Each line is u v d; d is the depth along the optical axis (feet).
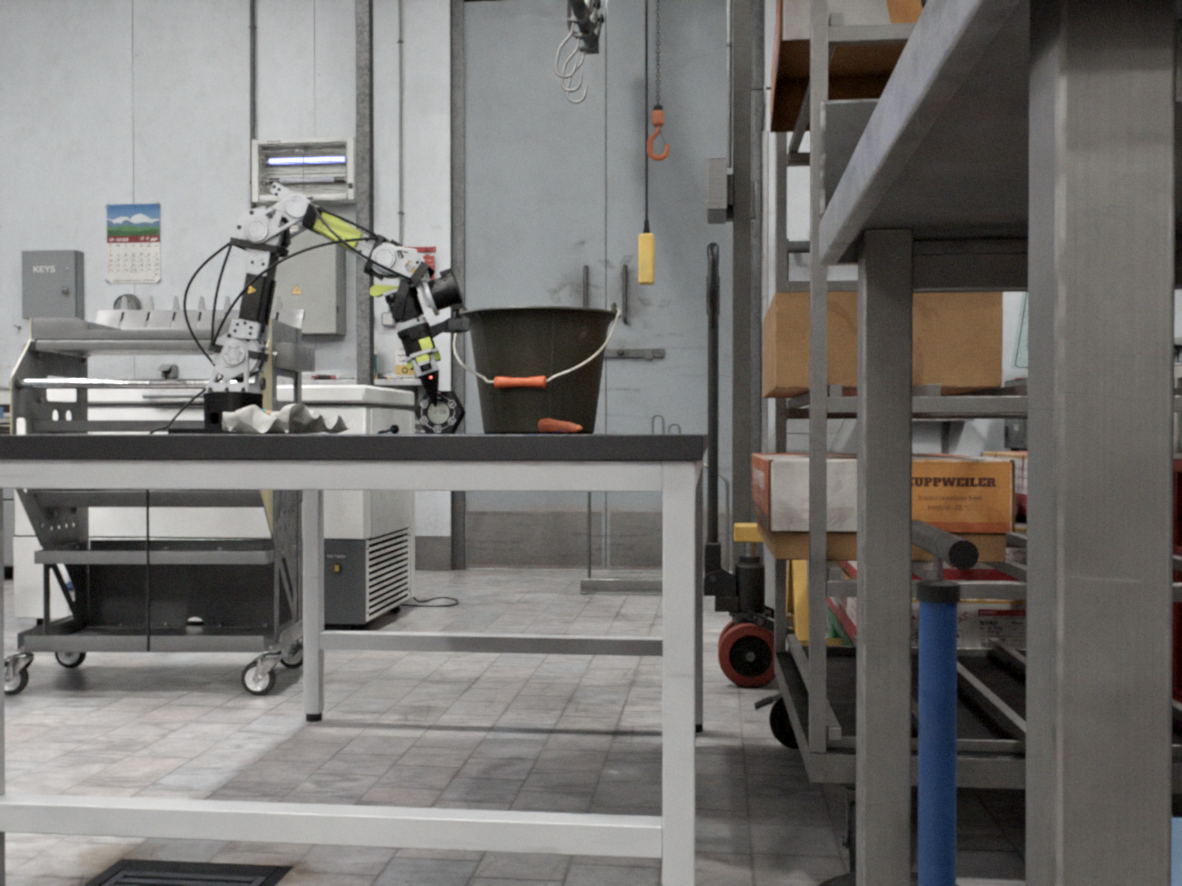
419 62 19.459
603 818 4.827
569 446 4.711
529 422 7.112
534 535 19.524
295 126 19.723
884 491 3.072
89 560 10.337
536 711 9.654
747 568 10.628
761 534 7.589
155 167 20.023
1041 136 1.378
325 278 19.153
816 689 5.946
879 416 3.071
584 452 4.705
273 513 10.426
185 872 6.127
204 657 11.981
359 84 15.593
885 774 3.082
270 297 7.031
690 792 4.708
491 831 4.802
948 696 3.868
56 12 20.193
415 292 6.929
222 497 10.369
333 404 13.119
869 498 3.077
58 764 8.123
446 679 10.906
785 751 8.443
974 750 5.961
